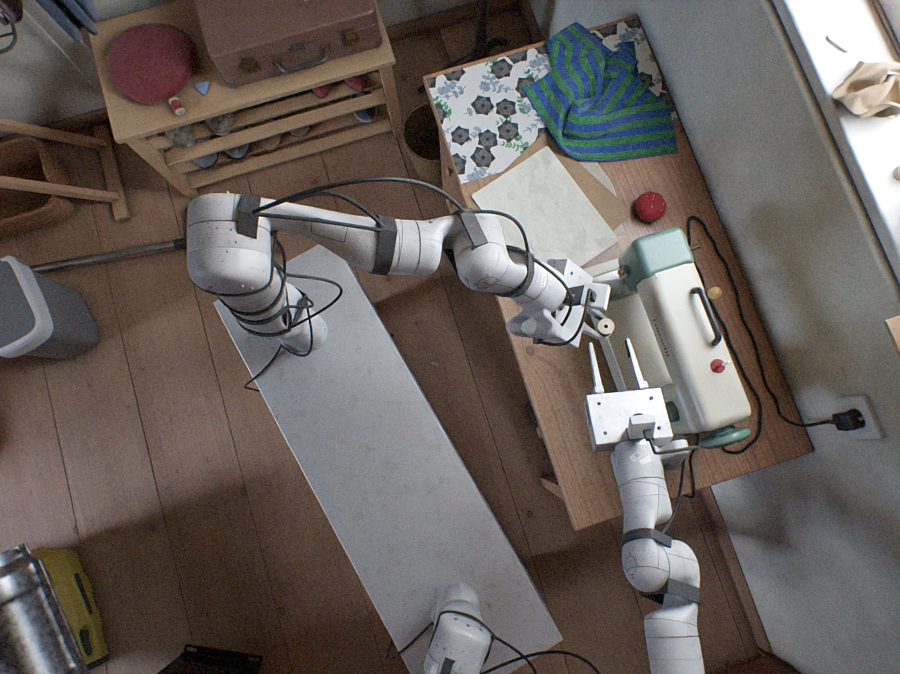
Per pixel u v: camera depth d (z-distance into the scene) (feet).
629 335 4.243
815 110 3.371
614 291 4.292
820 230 3.601
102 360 6.938
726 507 6.251
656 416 3.226
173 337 6.982
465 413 6.845
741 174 4.205
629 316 4.265
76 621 6.068
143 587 6.541
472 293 7.069
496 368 6.928
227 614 6.499
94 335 6.891
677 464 3.192
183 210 7.229
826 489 4.373
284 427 4.521
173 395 6.875
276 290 2.817
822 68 3.292
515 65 4.842
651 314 3.758
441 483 4.456
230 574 6.565
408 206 7.239
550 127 4.678
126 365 6.929
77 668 5.745
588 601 6.523
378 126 7.157
